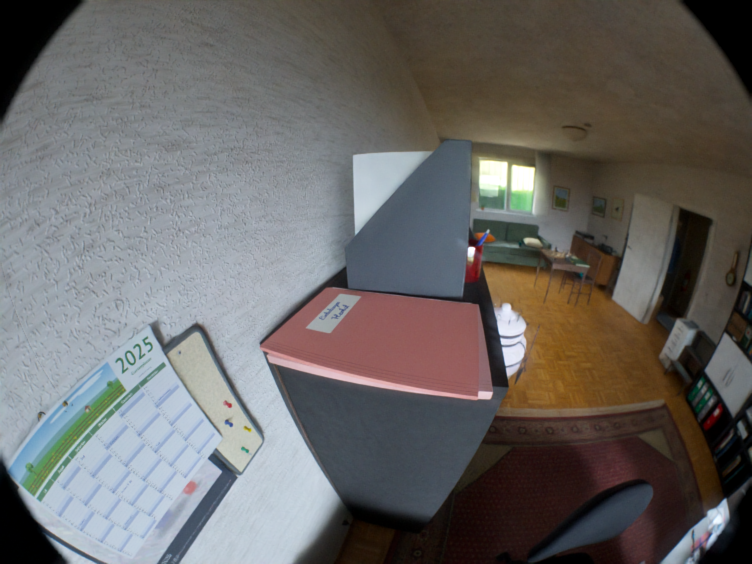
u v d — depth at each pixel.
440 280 0.470
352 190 0.703
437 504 0.545
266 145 0.335
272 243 0.400
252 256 0.356
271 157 0.354
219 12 0.124
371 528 0.953
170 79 0.131
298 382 0.396
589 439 1.202
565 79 0.941
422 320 0.397
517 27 0.576
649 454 0.784
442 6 0.547
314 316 0.419
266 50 0.248
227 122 0.245
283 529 0.395
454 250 0.437
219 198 0.272
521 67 1.001
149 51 0.080
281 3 0.208
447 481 0.442
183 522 0.152
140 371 0.164
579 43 0.484
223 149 0.255
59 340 0.072
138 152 0.137
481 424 0.319
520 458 1.262
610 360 1.916
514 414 1.637
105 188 0.112
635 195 2.294
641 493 0.230
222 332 0.304
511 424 1.547
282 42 0.270
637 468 0.755
